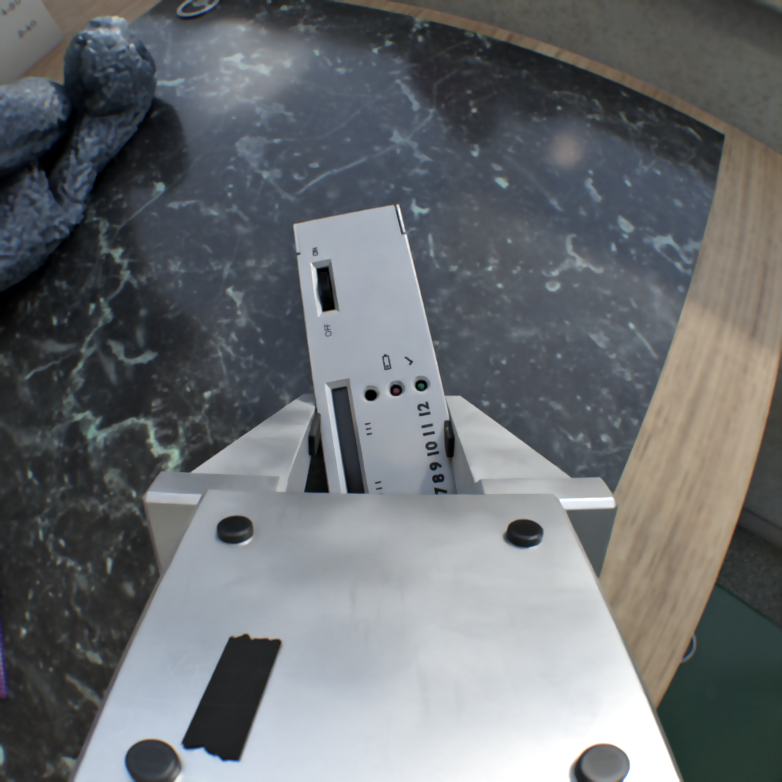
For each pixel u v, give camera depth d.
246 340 0.211
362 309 0.187
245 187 0.239
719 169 0.232
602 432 0.190
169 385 0.207
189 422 0.201
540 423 0.193
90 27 0.207
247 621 0.070
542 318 0.207
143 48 0.235
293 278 0.219
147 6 0.321
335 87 0.260
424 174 0.235
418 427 0.172
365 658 0.065
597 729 0.053
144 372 0.209
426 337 0.182
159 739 0.050
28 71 0.310
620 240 0.218
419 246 0.221
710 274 0.211
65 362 0.214
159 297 0.221
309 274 0.193
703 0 0.236
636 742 0.050
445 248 0.220
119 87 0.227
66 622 0.176
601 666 0.062
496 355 0.203
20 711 0.163
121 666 0.060
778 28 0.222
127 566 0.183
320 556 0.084
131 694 0.056
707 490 0.181
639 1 0.264
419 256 0.219
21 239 0.205
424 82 0.258
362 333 0.184
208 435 0.199
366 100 0.255
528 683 0.061
